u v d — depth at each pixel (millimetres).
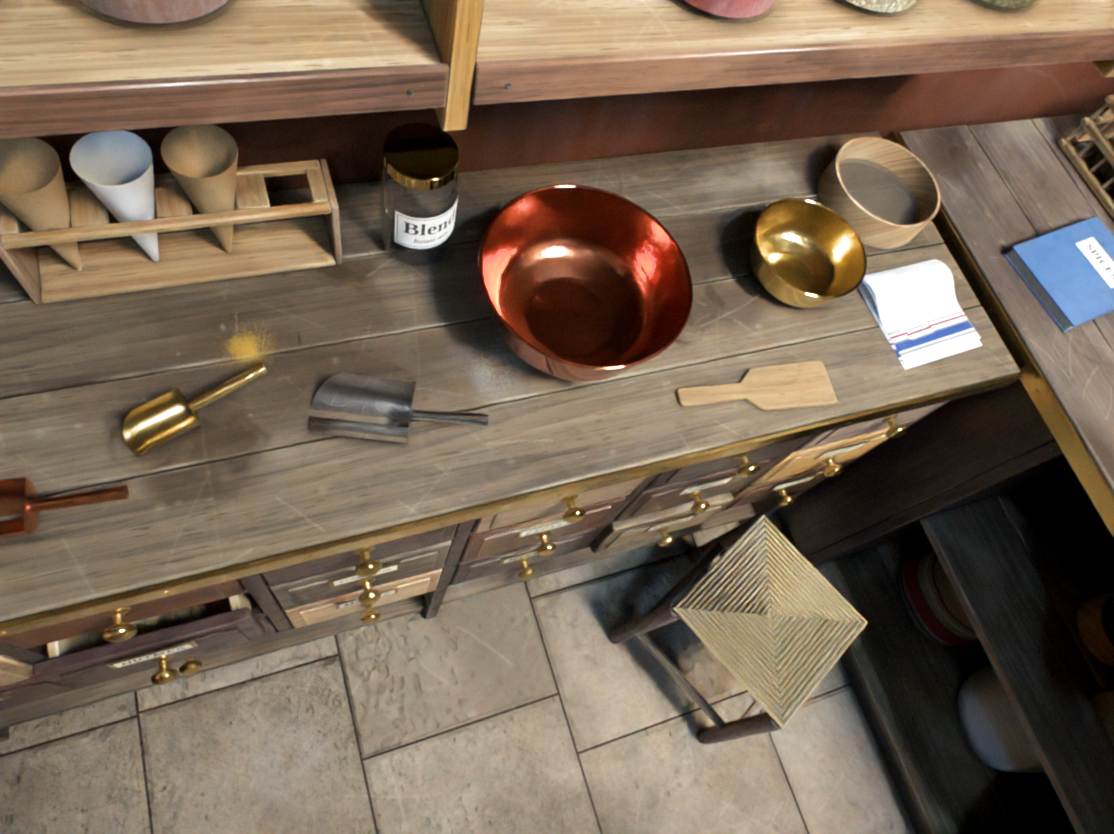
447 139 817
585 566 1711
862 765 1659
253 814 1382
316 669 1505
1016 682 1299
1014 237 1180
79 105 496
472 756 1500
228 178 737
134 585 710
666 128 1054
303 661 1508
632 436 889
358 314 879
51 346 787
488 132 953
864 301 1057
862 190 1135
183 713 1424
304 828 1390
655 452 887
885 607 1728
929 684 1674
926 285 1068
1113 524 1019
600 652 1638
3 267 811
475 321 910
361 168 942
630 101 982
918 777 1582
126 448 760
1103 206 1255
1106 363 1109
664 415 910
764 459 1142
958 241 1156
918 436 1346
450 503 808
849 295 1055
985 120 1299
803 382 967
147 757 1385
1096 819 1228
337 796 1422
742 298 1012
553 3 630
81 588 700
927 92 1170
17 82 488
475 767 1493
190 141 748
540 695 1576
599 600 1685
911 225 1067
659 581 1734
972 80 1178
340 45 560
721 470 1119
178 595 821
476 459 836
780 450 1105
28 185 727
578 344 922
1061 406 1059
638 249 937
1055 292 1118
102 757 1369
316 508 776
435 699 1529
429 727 1505
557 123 977
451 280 925
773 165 1131
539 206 902
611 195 904
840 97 1113
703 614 1348
